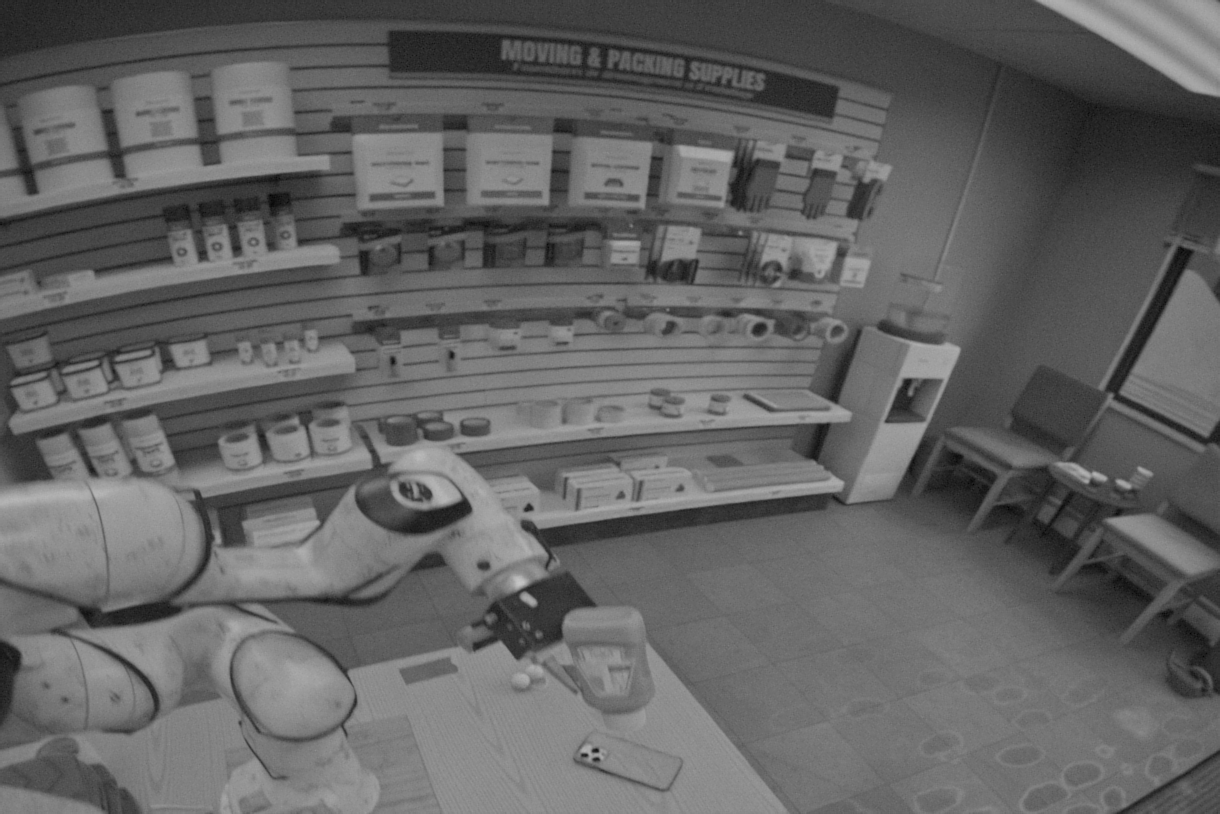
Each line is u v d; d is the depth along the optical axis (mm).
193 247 1340
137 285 1343
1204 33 701
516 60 1281
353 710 657
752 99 1542
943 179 1978
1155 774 1933
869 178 1777
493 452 2544
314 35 1065
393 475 558
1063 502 2816
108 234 1355
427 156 1373
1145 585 2453
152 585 430
